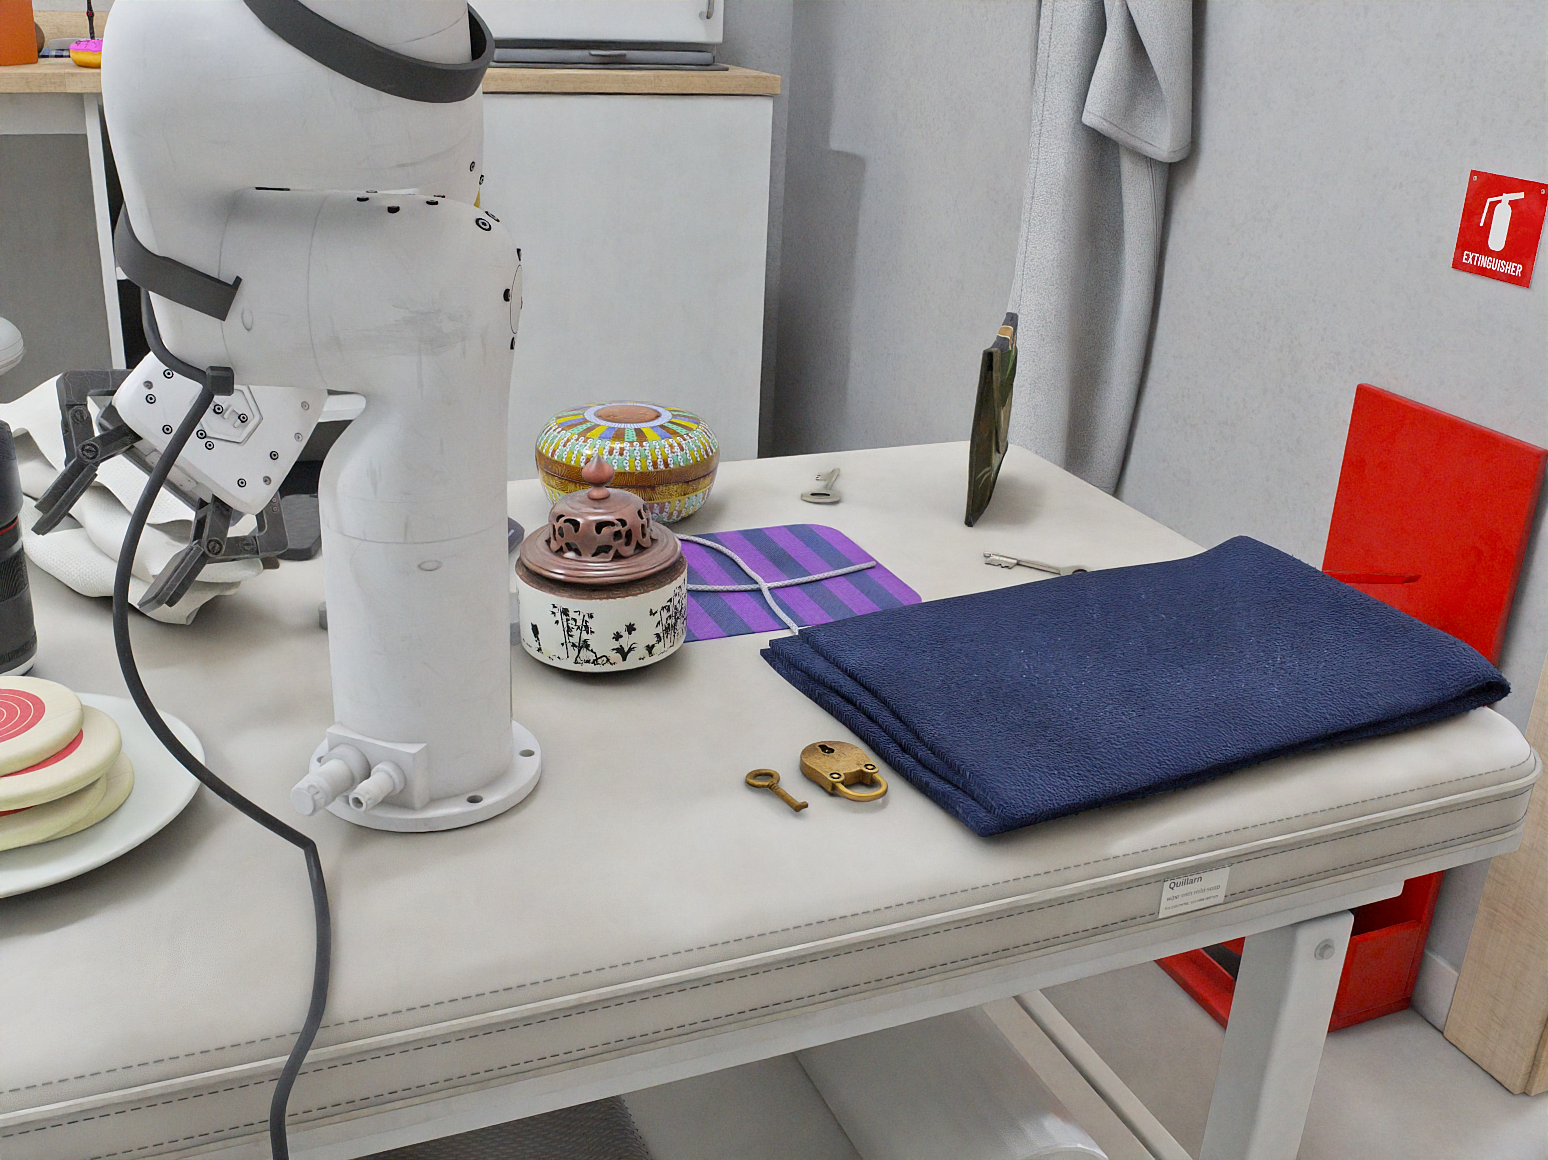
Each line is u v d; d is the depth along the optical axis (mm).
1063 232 1903
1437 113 1522
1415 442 1565
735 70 2520
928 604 1036
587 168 2392
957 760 833
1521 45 1420
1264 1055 1035
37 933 689
